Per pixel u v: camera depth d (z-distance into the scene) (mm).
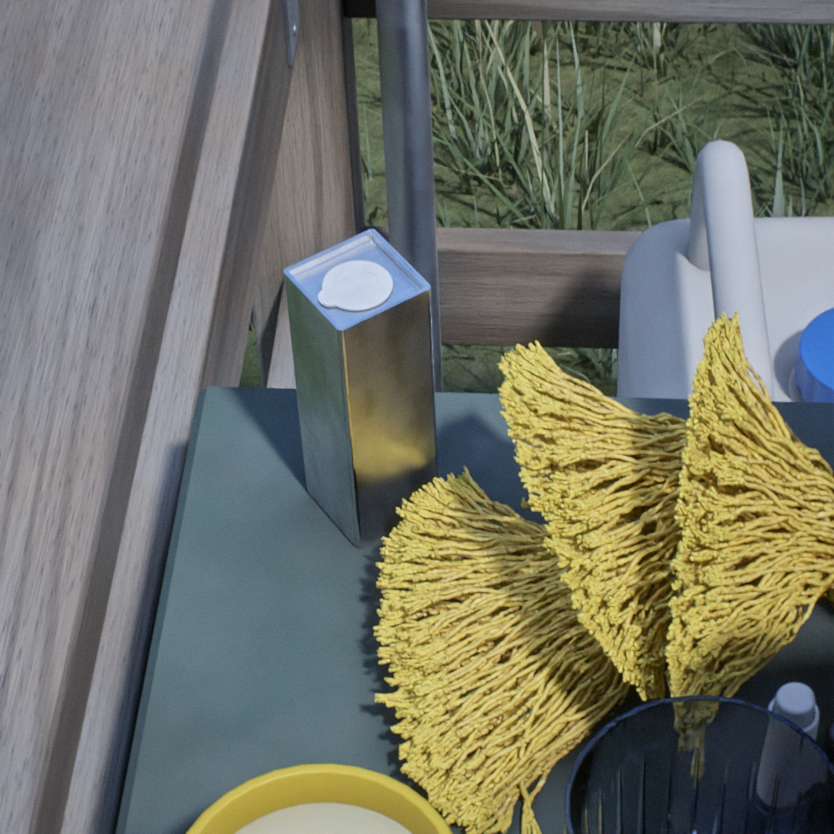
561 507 793
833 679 842
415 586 838
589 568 770
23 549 687
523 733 808
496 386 2646
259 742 832
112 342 746
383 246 838
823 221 1396
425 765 804
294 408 945
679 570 733
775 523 769
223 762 826
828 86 3011
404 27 1326
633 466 805
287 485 916
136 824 810
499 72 3004
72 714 664
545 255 1522
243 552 893
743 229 1236
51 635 665
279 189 1465
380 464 866
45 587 677
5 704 648
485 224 2836
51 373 737
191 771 824
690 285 1359
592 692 837
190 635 866
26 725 643
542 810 808
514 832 802
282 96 1322
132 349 745
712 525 747
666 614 785
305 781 734
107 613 977
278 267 1513
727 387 793
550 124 2983
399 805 729
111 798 913
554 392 818
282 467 923
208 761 827
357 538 887
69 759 662
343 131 1429
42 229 784
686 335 1332
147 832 807
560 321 1564
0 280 768
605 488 830
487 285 1545
